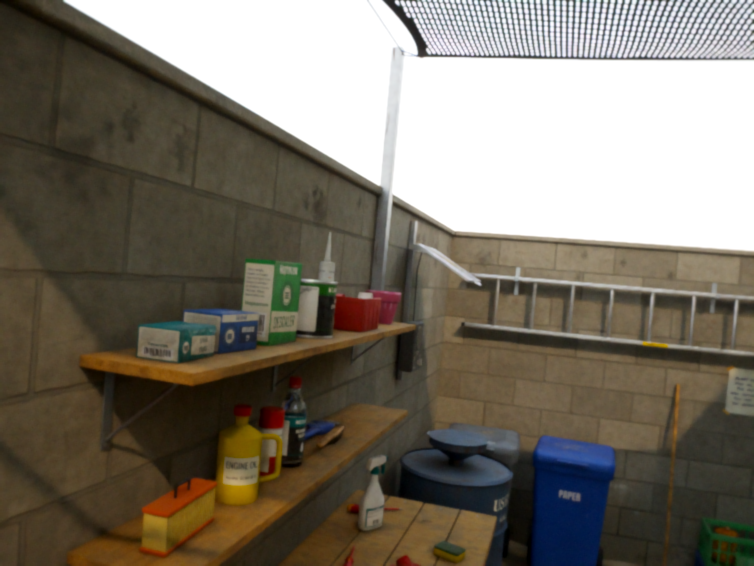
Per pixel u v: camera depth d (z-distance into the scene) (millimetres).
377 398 2944
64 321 1023
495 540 2980
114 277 1132
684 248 4026
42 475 1002
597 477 3522
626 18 1861
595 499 3548
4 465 926
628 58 2227
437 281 4115
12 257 912
